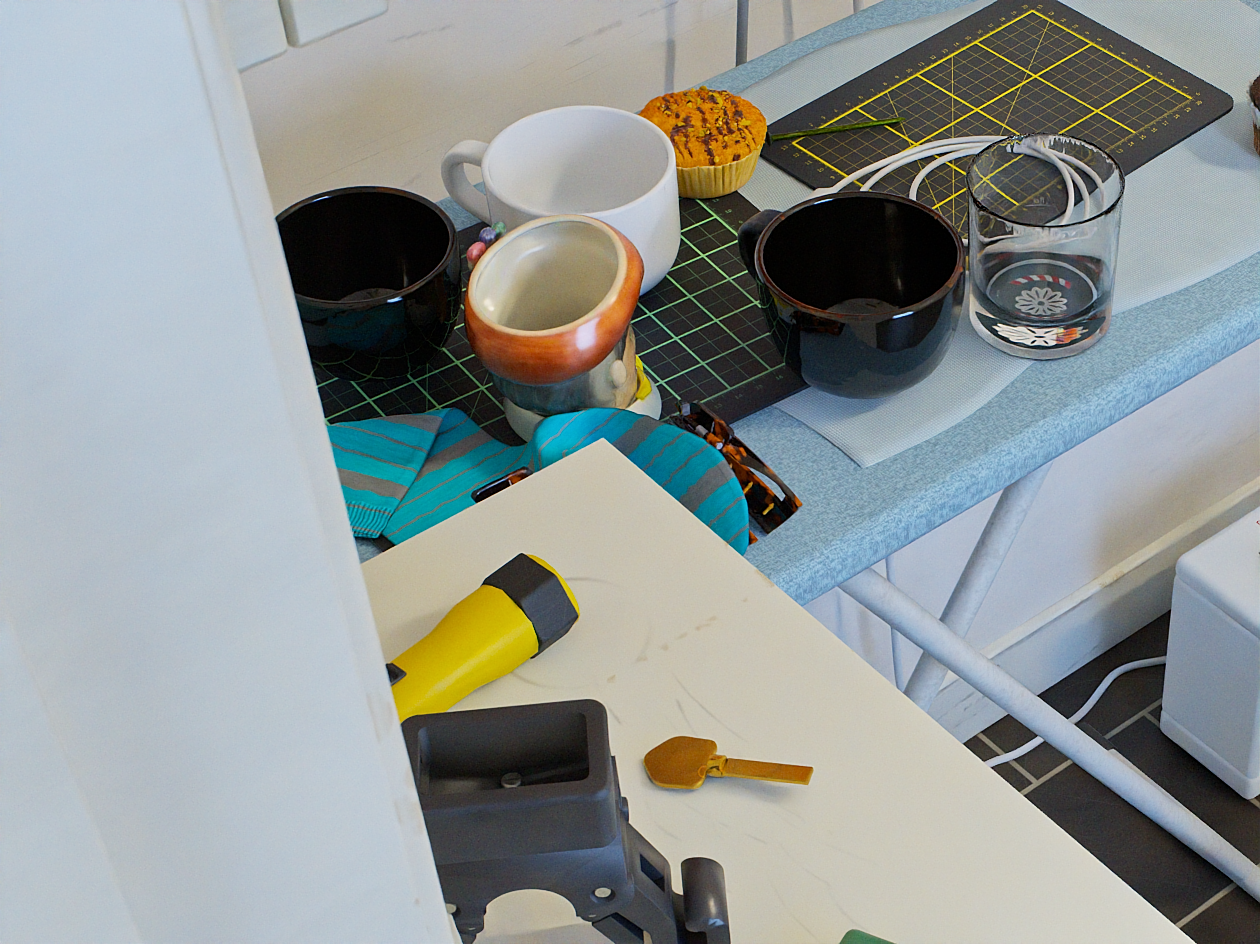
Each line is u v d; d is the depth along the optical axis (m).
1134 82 1.516
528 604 0.977
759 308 1.360
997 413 1.317
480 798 0.808
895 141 1.466
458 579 1.028
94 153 0.278
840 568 1.254
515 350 1.206
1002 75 1.515
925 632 1.615
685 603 1.024
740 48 1.565
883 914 0.923
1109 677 2.381
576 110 1.354
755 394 1.314
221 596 0.330
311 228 1.304
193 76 0.281
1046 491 2.196
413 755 0.819
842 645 1.012
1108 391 1.336
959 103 1.494
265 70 1.392
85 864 0.324
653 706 0.986
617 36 1.553
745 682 0.997
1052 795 2.290
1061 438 1.323
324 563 0.339
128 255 0.289
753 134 1.411
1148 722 2.354
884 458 1.289
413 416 1.274
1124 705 2.368
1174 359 1.359
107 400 0.299
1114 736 2.341
